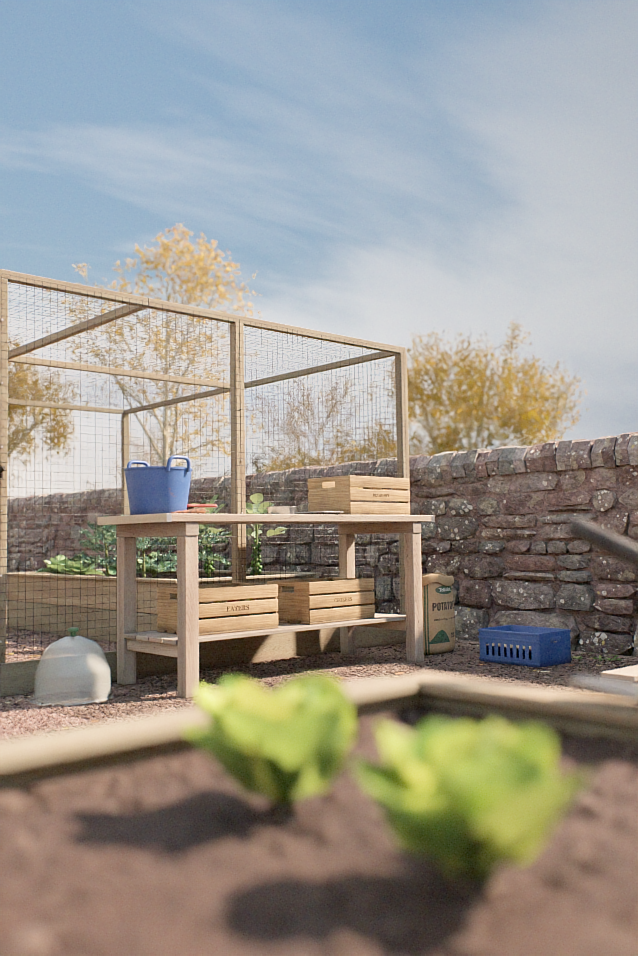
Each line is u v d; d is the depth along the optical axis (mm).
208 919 745
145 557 6375
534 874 847
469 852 767
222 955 688
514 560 5817
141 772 1201
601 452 5381
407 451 6094
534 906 772
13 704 3930
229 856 876
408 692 1550
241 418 5160
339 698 1099
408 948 704
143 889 802
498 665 4835
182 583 4039
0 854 926
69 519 10470
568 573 5507
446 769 761
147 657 4649
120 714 3649
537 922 720
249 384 7368
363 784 1132
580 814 1027
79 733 1189
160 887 805
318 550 7244
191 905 765
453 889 794
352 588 4903
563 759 1256
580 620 5486
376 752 1295
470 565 6064
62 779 1140
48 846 921
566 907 761
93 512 10055
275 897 787
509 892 792
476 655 5276
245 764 979
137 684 4412
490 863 758
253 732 974
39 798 1102
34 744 1130
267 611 4491
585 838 918
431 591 5322
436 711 1551
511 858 789
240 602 4386
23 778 1114
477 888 789
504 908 756
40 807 1088
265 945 715
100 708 3777
